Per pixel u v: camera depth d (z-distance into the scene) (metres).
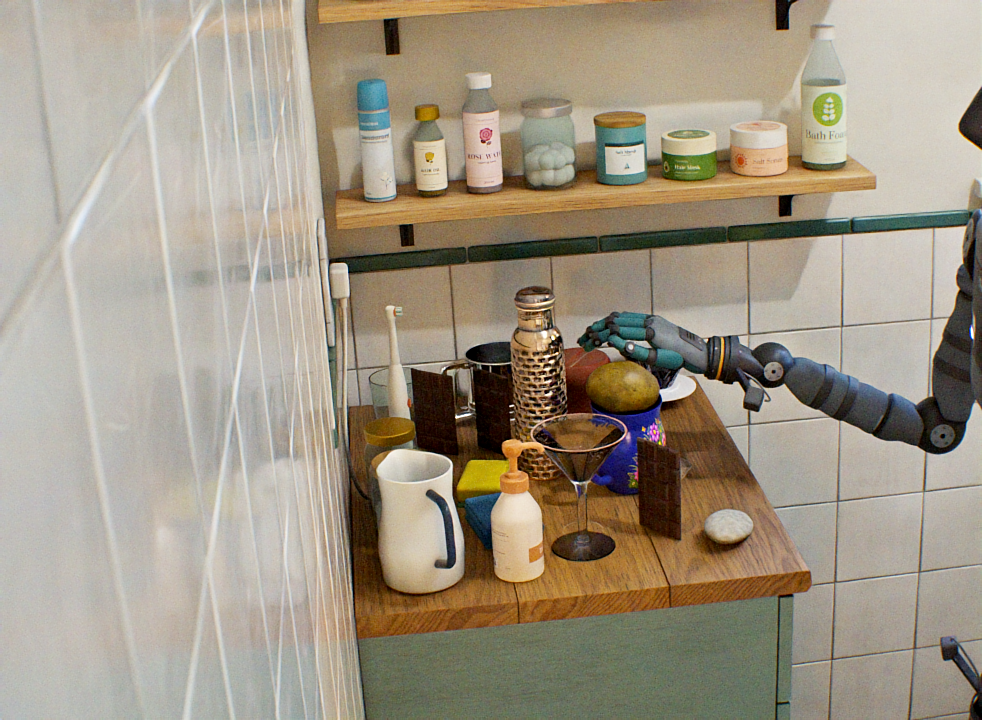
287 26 1.431
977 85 2.389
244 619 0.609
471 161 2.257
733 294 2.463
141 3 0.458
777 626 1.904
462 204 2.226
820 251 2.452
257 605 0.669
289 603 0.854
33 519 0.269
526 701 1.905
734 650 1.910
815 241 2.446
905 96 2.385
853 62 2.358
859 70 2.364
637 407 2.072
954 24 2.351
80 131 0.344
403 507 1.848
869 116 2.391
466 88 2.317
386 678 1.875
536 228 2.403
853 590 2.675
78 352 0.328
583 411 2.359
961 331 2.089
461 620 1.857
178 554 0.446
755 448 2.560
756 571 1.887
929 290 2.494
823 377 2.131
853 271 2.469
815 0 2.319
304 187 1.537
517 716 1.912
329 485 1.514
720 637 1.901
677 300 2.458
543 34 2.300
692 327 2.476
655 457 1.965
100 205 0.366
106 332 0.360
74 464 0.310
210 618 0.505
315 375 1.431
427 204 2.237
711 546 1.956
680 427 2.311
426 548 1.858
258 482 0.733
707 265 2.442
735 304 2.469
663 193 2.246
